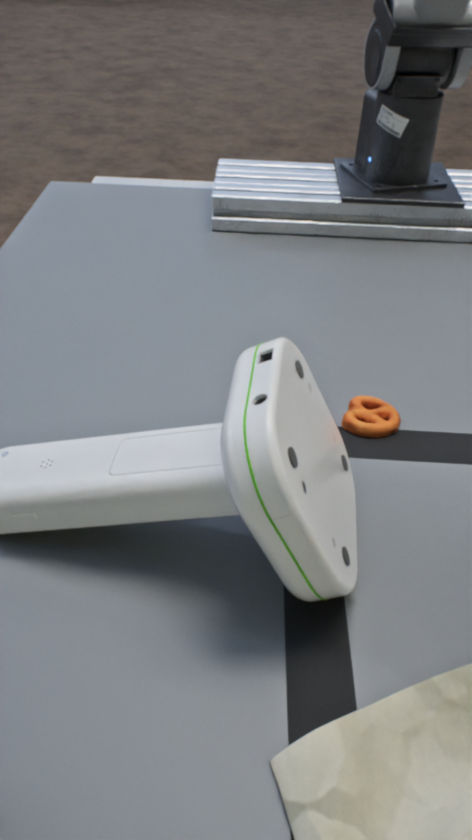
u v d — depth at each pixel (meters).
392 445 0.467
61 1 7.471
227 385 0.516
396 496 0.429
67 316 0.588
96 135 3.738
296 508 0.299
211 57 5.432
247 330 0.580
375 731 0.302
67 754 0.297
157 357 0.543
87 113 4.070
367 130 0.736
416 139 0.694
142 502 0.355
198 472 0.346
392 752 0.298
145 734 0.305
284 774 0.287
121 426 0.474
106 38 5.907
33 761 0.294
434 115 0.687
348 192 0.715
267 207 0.718
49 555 0.383
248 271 0.666
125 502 0.356
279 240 0.725
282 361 0.340
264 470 0.295
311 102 4.438
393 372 0.537
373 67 0.669
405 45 0.634
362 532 0.404
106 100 4.314
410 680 0.330
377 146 0.714
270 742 0.304
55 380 0.514
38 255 0.679
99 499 0.357
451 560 0.390
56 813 0.279
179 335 0.570
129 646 0.340
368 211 0.716
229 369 0.533
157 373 0.526
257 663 0.335
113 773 0.292
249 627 0.350
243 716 0.313
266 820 0.279
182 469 0.350
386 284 0.654
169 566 0.380
